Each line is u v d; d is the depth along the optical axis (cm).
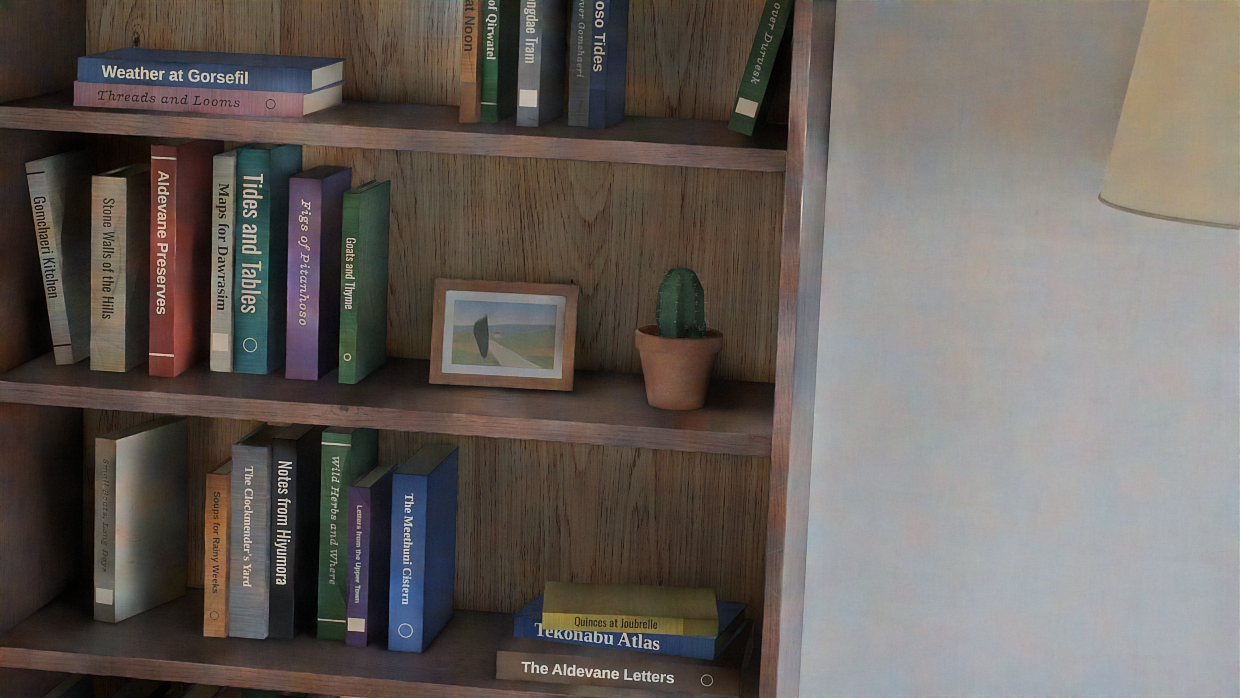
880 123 289.9
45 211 283.4
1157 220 287.2
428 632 287.5
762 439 265.4
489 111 275.4
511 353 283.8
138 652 281.1
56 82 290.5
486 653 286.0
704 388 276.6
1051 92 286.7
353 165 296.4
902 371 294.0
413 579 283.9
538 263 295.0
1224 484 290.7
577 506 298.9
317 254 281.4
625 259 293.5
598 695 273.0
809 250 272.2
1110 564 294.0
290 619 287.8
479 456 299.6
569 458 298.1
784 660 275.3
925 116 289.1
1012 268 290.3
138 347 287.6
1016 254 290.0
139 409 274.6
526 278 295.5
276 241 286.1
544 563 300.5
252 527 285.8
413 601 284.3
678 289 274.4
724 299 292.6
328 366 287.8
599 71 272.5
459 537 301.5
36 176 283.0
